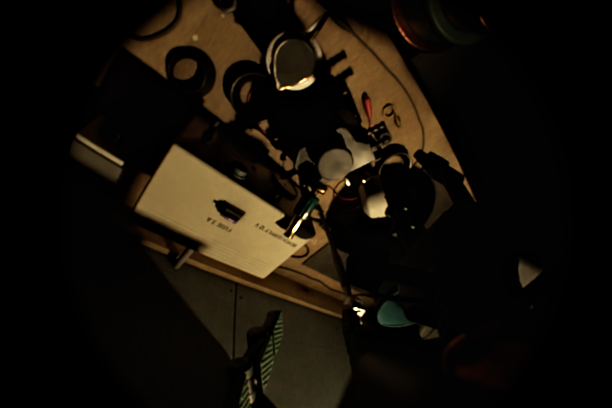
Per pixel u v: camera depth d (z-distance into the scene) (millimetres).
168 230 353
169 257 495
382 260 152
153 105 359
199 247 388
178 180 304
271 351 164
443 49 760
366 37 358
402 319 625
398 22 683
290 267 709
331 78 392
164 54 315
